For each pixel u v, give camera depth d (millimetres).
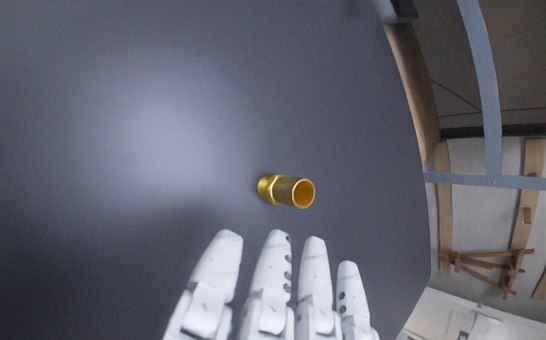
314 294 70
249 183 193
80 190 112
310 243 93
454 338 1095
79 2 89
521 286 687
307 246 92
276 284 64
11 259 77
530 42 328
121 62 120
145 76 133
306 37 221
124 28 116
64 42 91
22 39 69
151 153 142
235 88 178
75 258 109
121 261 130
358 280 86
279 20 198
